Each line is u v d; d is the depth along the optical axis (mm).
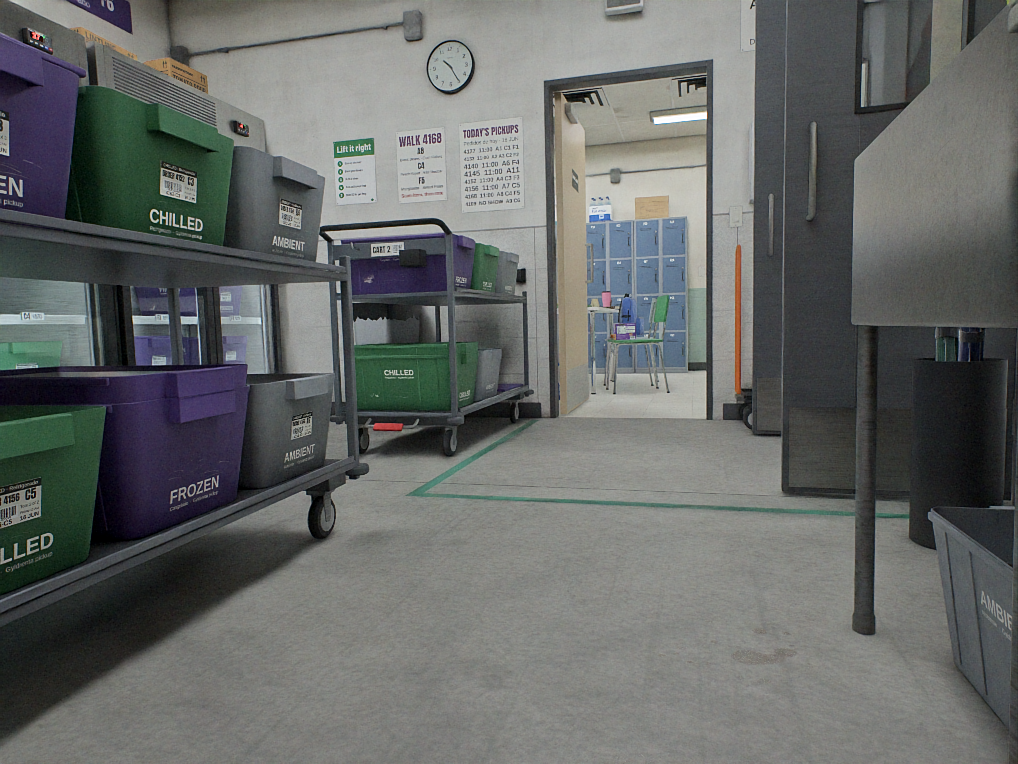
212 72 4858
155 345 3799
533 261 4371
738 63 3956
